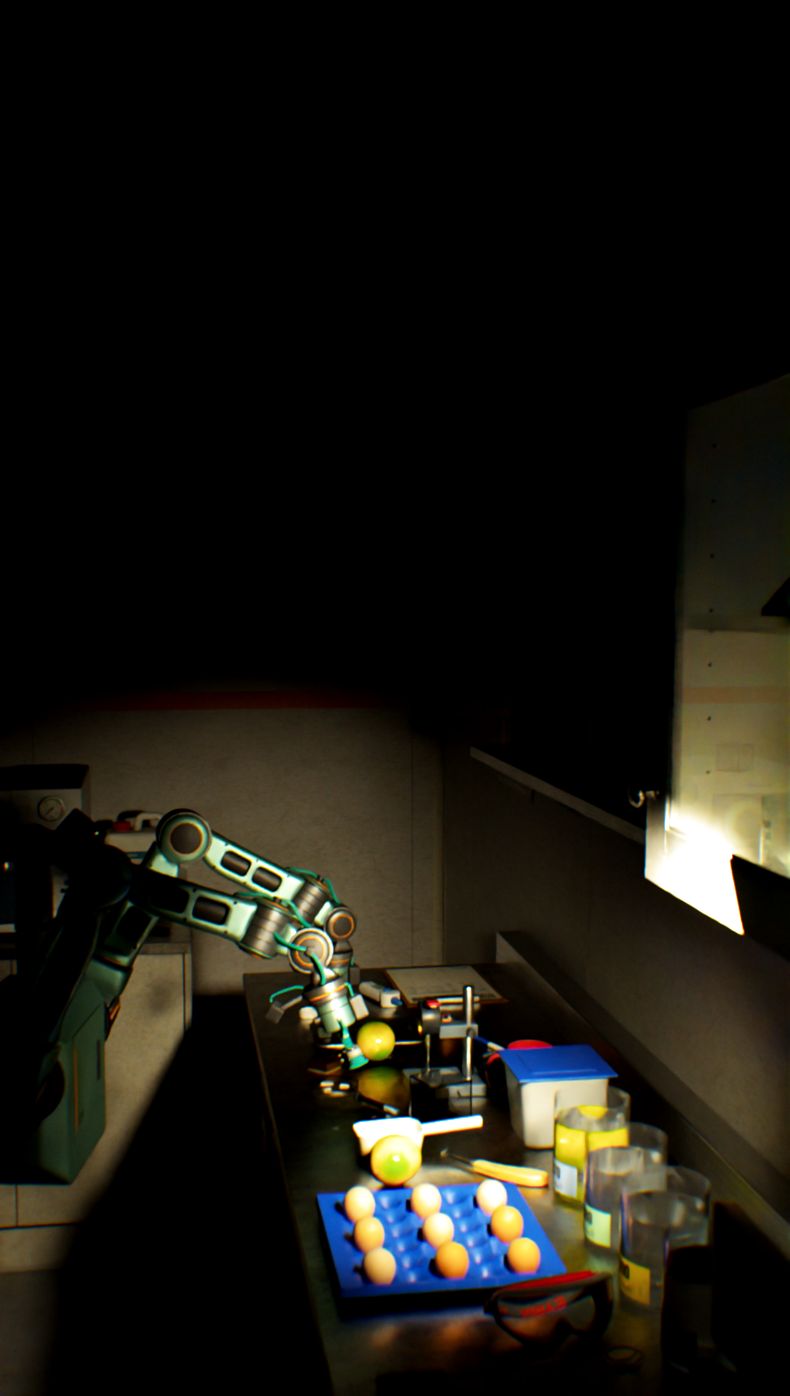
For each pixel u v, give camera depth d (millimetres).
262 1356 3513
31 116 3317
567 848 3222
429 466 4545
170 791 4498
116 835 4160
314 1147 2421
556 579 3281
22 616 4384
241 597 4485
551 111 3270
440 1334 1809
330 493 4502
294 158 3972
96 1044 2487
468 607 4225
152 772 4485
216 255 4389
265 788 4545
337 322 4463
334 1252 1974
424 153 3926
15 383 4326
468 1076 2710
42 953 2174
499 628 3832
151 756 4480
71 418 4360
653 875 1731
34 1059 2149
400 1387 1688
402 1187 2258
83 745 4444
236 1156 4624
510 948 3485
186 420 4414
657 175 2586
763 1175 2103
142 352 4377
